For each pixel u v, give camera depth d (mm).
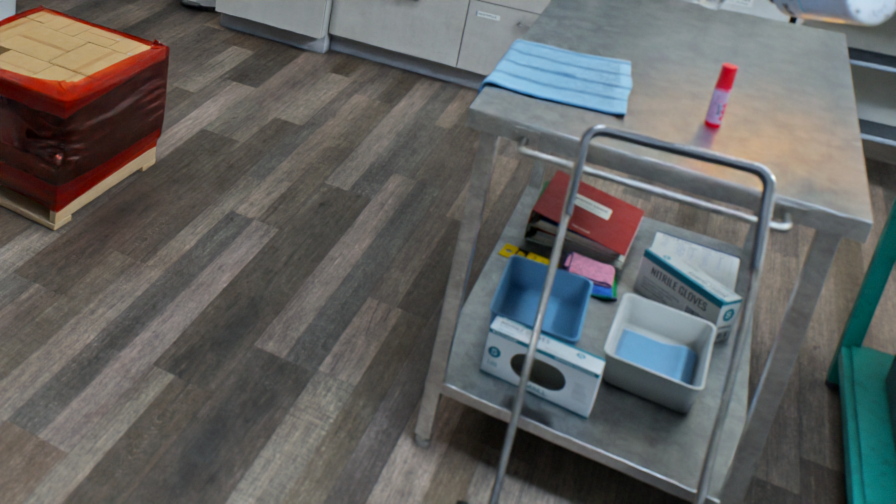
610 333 2409
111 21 4993
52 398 2494
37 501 2194
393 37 4544
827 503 2318
